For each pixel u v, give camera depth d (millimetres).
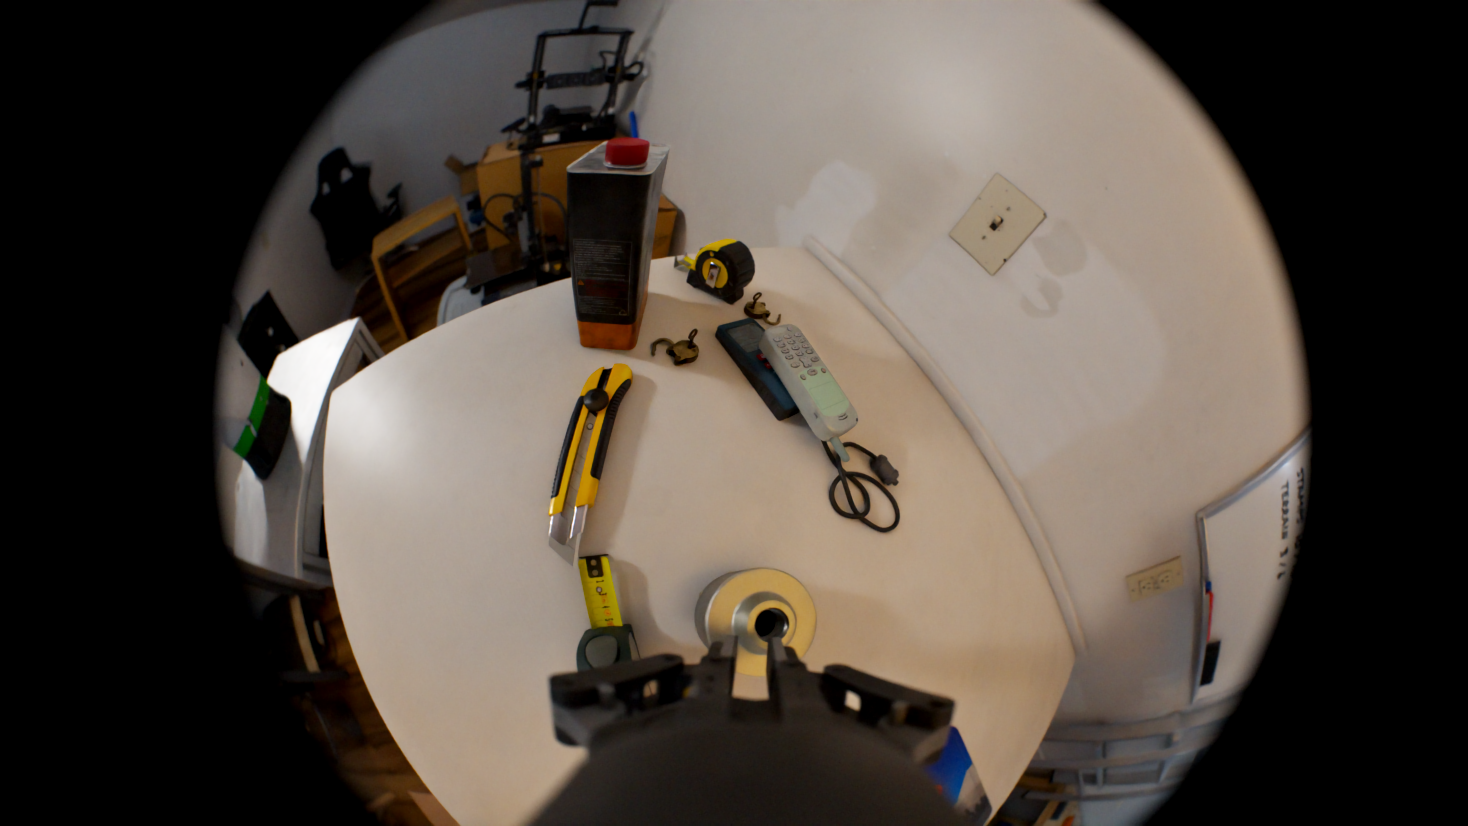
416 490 168
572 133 686
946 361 450
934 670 248
